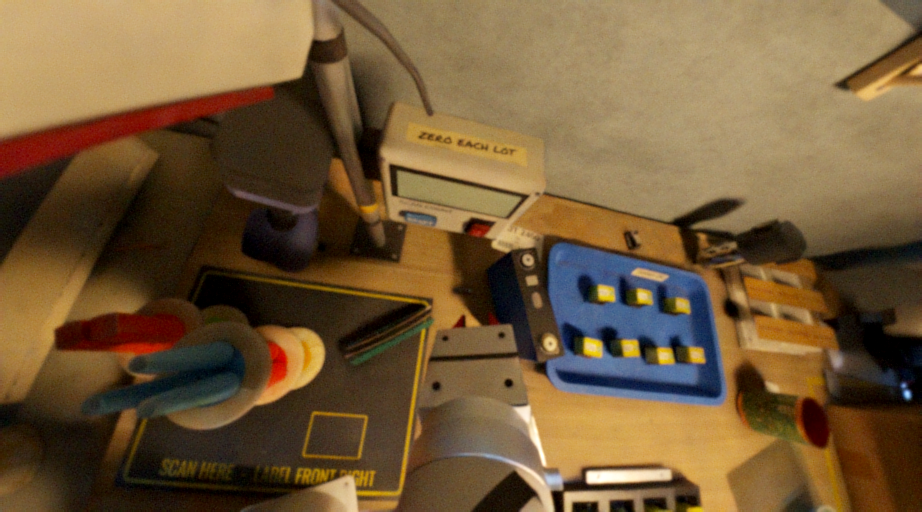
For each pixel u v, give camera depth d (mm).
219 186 425
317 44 115
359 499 299
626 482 371
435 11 254
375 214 295
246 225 285
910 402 520
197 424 171
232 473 280
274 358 254
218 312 317
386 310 375
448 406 142
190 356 152
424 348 370
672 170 433
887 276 514
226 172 152
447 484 100
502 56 290
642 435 404
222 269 343
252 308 337
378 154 154
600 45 267
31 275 276
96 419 300
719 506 394
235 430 293
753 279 499
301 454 300
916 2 188
